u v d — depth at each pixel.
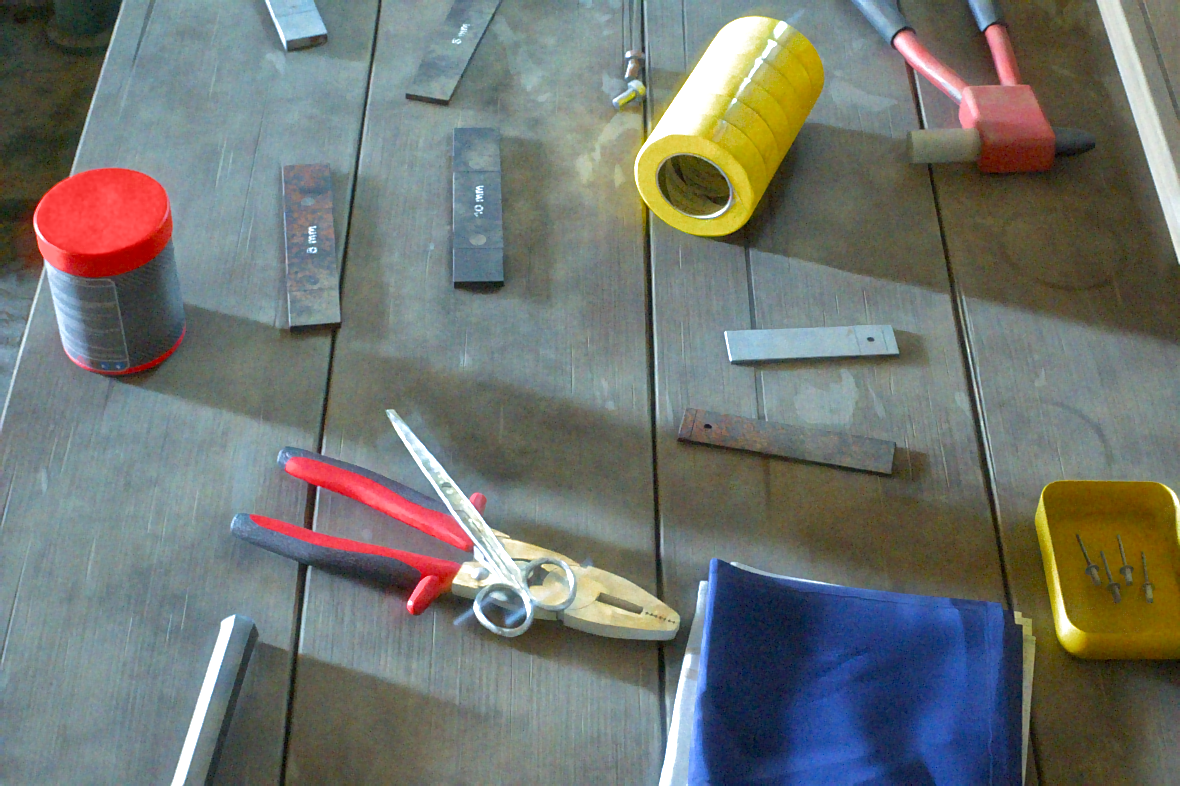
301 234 1.224
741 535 1.090
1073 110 1.377
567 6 1.418
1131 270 1.265
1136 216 1.303
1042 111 1.326
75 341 1.121
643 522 1.092
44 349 1.148
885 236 1.269
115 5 2.735
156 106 1.310
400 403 1.139
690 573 1.070
